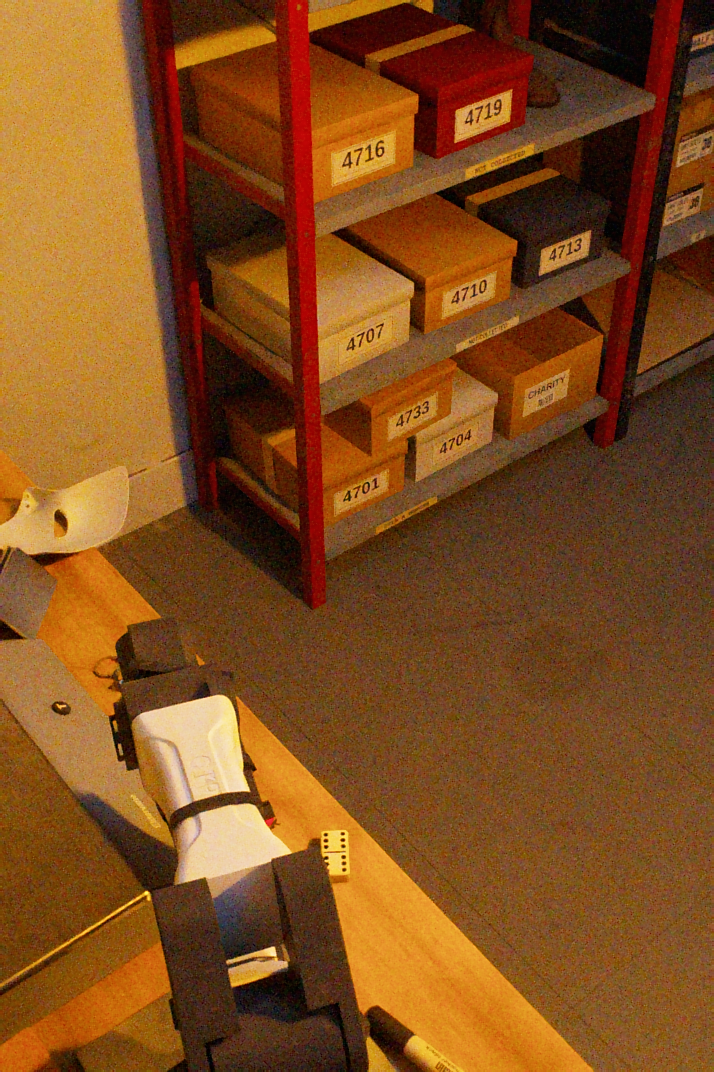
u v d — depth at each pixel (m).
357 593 2.681
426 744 2.384
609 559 2.765
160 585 2.695
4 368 2.384
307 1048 0.652
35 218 2.260
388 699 2.465
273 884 0.680
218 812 0.716
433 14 2.429
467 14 2.466
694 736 2.402
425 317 2.475
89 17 2.127
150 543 2.793
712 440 3.081
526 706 2.454
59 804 1.075
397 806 2.279
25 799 1.078
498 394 2.803
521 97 2.327
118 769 1.161
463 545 2.795
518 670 2.523
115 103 2.242
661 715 2.440
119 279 2.444
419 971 1.078
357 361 2.413
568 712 2.444
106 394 2.571
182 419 2.741
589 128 2.401
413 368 2.440
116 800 1.119
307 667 2.525
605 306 3.236
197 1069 0.638
